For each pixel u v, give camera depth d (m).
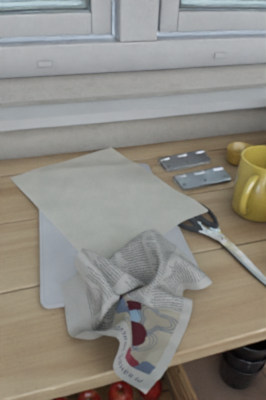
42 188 0.630
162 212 0.580
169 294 0.427
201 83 0.783
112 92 0.721
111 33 0.839
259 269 0.502
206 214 0.597
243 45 0.876
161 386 1.066
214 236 0.543
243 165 0.554
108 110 0.678
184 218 0.564
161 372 0.371
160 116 0.709
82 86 0.742
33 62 0.758
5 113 0.645
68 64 0.781
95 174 0.673
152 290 0.431
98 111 0.673
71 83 0.753
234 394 1.115
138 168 0.696
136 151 0.762
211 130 0.825
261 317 0.439
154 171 0.700
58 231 0.542
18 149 0.714
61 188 0.632
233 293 0.467
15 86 0.726
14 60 0.745
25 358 0.386
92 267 0.415
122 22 0.766
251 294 0.467
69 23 0.757
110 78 0.789
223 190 0.655
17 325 0.418
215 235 0.545
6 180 0.656
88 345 0.401
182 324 0.426
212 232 0.550
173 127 0.791
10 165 0.697
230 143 0.738
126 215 0.578
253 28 0.883
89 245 0.519
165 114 0.710
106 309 0.407
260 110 0.835
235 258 0.513
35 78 0.769
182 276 0.455
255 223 0.583
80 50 0.772
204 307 0.448
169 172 0.699
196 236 0.552
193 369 1.178
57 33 0.761
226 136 0.836
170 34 0.868
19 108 0.662
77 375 0.374
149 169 0.696
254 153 0.594
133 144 0.784
